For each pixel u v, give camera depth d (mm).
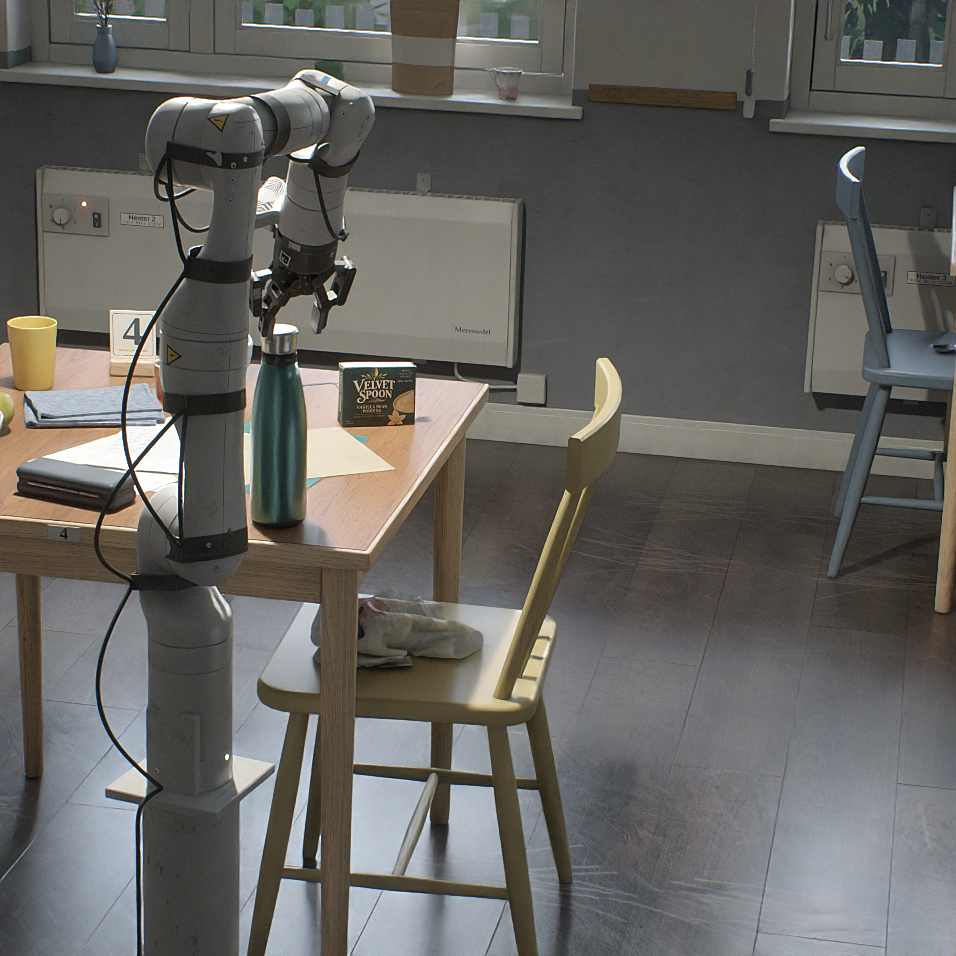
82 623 4694
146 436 3398
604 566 5096
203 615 2570
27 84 5887
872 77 5649
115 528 3039
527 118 5676
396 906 3646
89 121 5886
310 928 3573
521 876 3316
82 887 3672
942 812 4019
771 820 3968
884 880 3779
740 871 3792
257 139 2431
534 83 5802
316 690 3278
